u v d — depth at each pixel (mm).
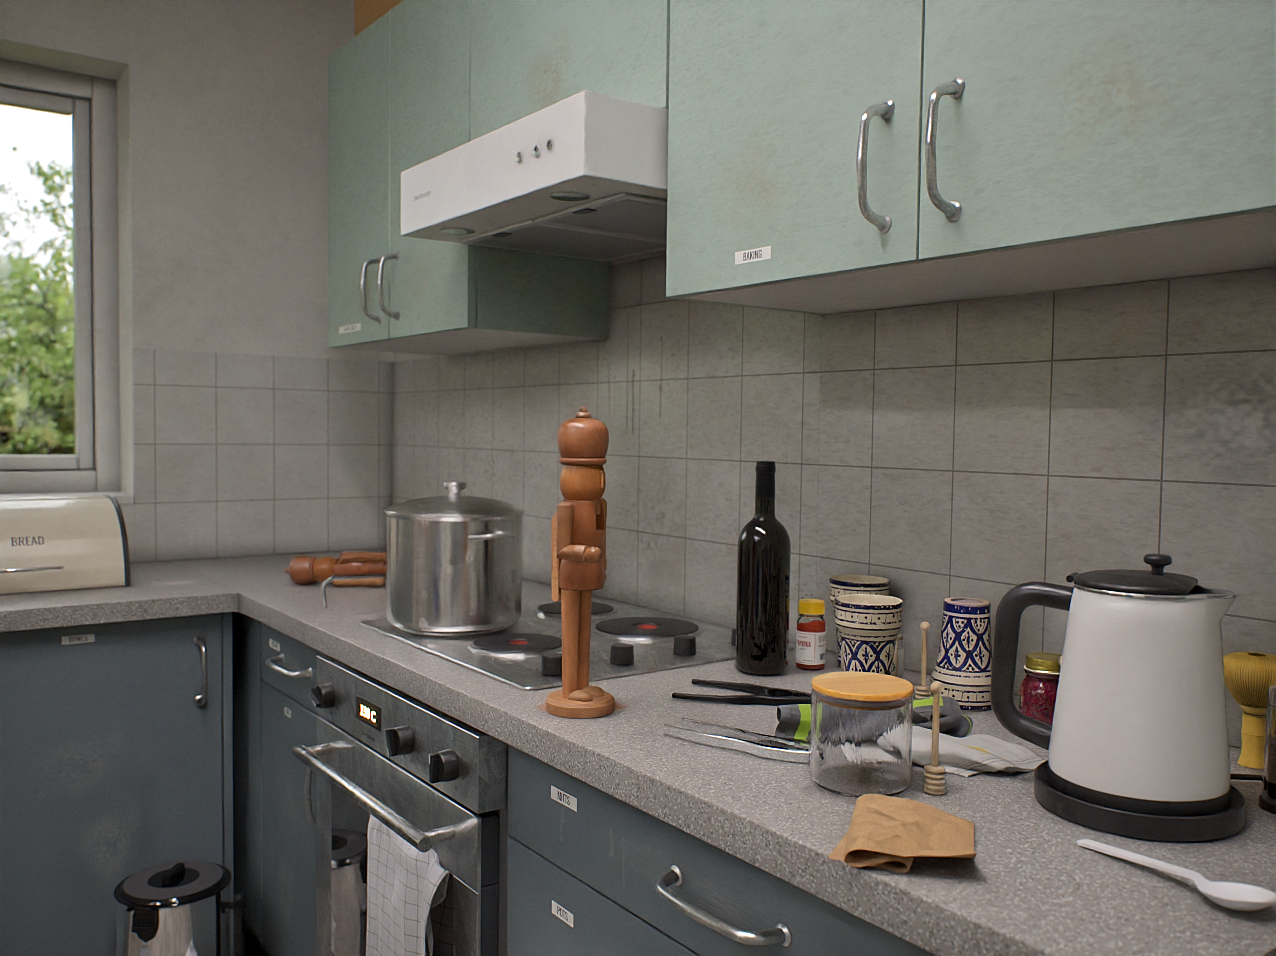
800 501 1761
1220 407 1219
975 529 1487
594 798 1240
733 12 1393
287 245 2881
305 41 2883
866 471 1645
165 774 2206
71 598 2131
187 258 2731
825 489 1715
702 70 1446
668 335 2036
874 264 1210
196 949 2026
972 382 1487
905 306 1582
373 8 2390
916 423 1566
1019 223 1060
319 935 1871
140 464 2680
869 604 1354
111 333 2774
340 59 2493
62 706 2085
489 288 2029
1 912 2040
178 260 2718
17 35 2485
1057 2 1022
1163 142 943
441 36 2072
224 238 2782
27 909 2066
